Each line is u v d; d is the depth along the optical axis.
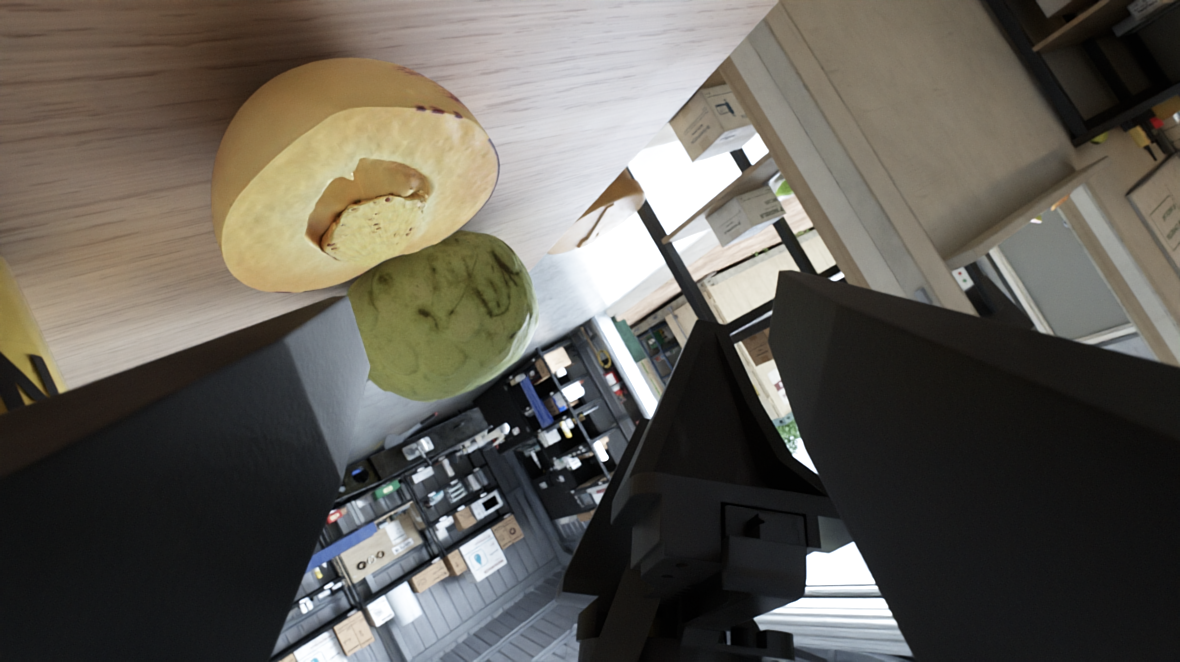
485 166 0.189
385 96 0.137
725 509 0.143
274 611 0.052
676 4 0.233
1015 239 4.011
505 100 0.235
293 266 0.185
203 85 0.154
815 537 0.144
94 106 0.144
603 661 0.172
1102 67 2.721
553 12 0.199
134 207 0.183
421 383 0.303
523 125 0.261
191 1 0.131
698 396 0.195
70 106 0.140
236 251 0.160
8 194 0.155
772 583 0.129
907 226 1.387
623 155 0.359
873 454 0.053
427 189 0.186
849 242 1.454
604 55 0.241
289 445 0.054
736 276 10.390
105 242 0.192
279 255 0.174
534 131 0.271
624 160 0.368
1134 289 2.191
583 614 0.195
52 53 0.127
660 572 0.148
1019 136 2.088
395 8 0.163
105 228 0.186
